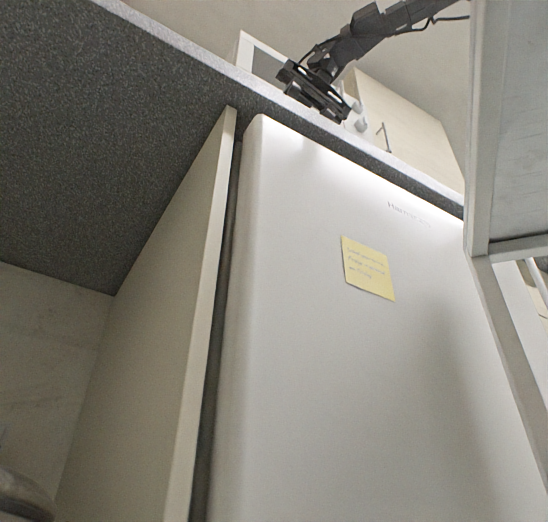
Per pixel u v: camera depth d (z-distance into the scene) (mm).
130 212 850
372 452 413
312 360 437
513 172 556
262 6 1814
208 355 466
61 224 877
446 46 1926
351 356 468
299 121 699
